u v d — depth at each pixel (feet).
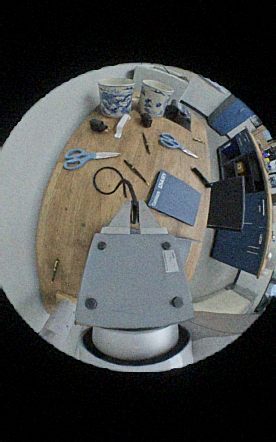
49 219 0.739
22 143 0.263
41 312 0.542
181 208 0.996
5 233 0.308
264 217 1.831
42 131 0.385
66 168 0.746
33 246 0.676
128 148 0.926
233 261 2.810
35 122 0.258
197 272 4.161
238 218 1.199
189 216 1.022
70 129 0.714
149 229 0.281
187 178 1.095
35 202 0.651
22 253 0.501
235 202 1.306
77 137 0.783
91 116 0.802
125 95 0.558
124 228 0.278
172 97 1.132
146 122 0.883
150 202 0.915
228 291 4.344
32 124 0.244
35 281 0.632
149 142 0.983
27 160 0.394
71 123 0.665
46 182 0.741
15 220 0.420
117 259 0.168
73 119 0.649
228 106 2.200
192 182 1.113
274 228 3.134
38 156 0.496
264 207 1.853
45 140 0.479
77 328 1.746
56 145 0.654
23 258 0.506
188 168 1.105
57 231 0.761
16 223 0.434
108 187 0.884
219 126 4.287
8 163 0.221
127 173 0.925
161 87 0.599
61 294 0.693
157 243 0.200
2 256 0.247
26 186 0.484
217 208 1.685
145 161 0.969
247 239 2.452
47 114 0.308
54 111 0.349
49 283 0.699
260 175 2.205
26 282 0.478
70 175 0.790
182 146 1.048
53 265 0.733
